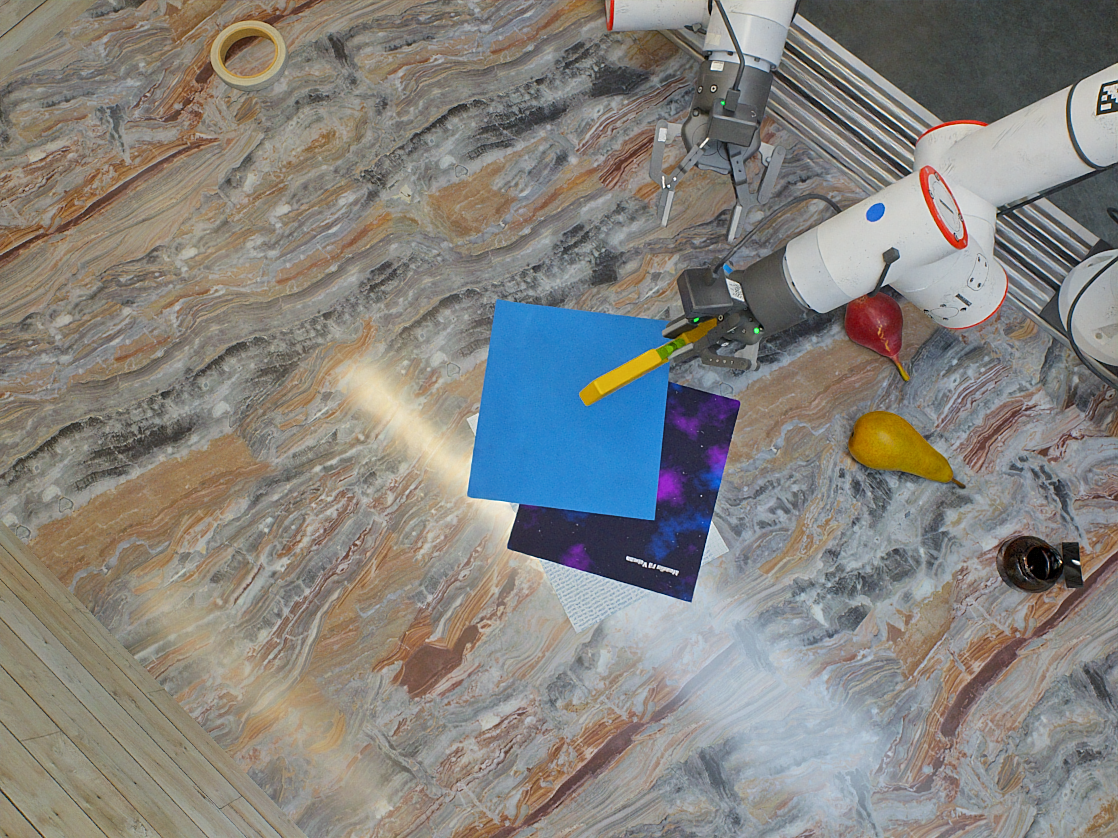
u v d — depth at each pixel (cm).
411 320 100.9
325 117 107.0
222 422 97.5
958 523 96.4
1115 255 93.9
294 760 89.2
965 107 198.9
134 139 105.8
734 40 69.7
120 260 102.0
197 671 91.1
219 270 101.9
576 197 105.0
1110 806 89.6
